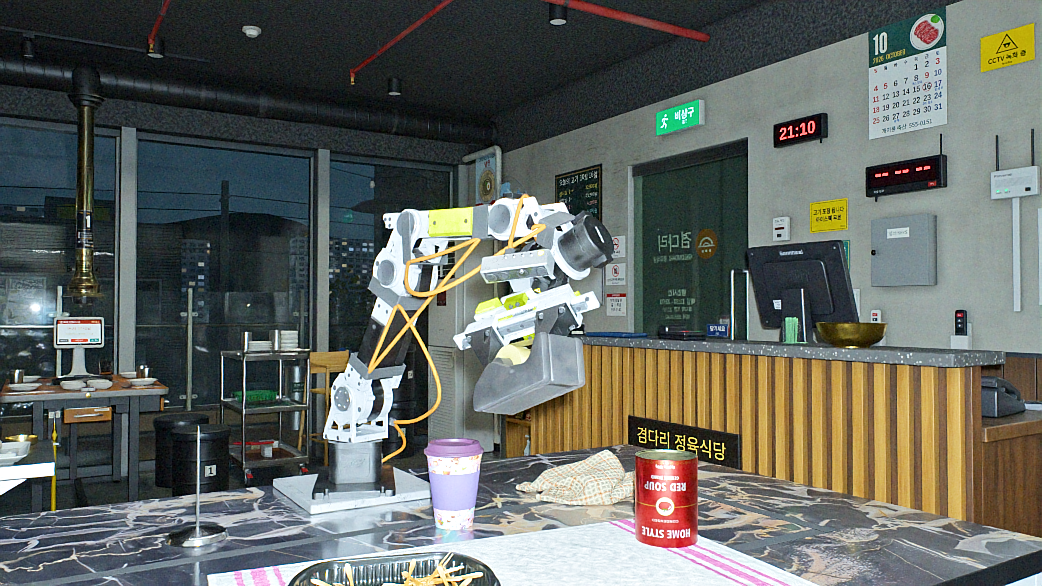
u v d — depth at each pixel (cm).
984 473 175.2
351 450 126.2
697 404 244.5
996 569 93.2
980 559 95.0
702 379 239.7
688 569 90.0
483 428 631.9
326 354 600.9
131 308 545.6
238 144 597.6
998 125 309.9
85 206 467.6
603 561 92.8
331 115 574.3
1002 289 307.9
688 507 98.7
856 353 185.1
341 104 577.8
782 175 399.3
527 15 431.0
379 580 84.0
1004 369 306.9
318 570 81.9
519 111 617.9
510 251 99.4
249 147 601.9
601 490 121.1
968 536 104.7
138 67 524.1
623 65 508.8
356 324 853.7
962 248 321.3
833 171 373.8
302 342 821.5
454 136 630.8
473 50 489.2
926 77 334.9
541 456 161.8
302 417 592.7
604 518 113.6
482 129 640.7
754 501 123.8
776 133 397.8
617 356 274.9
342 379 128.1
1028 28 300.6
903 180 339.2
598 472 124.8
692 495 99.2
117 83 498.9
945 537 104.2
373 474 126.9
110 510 117.9
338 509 117.6
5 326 682.8
